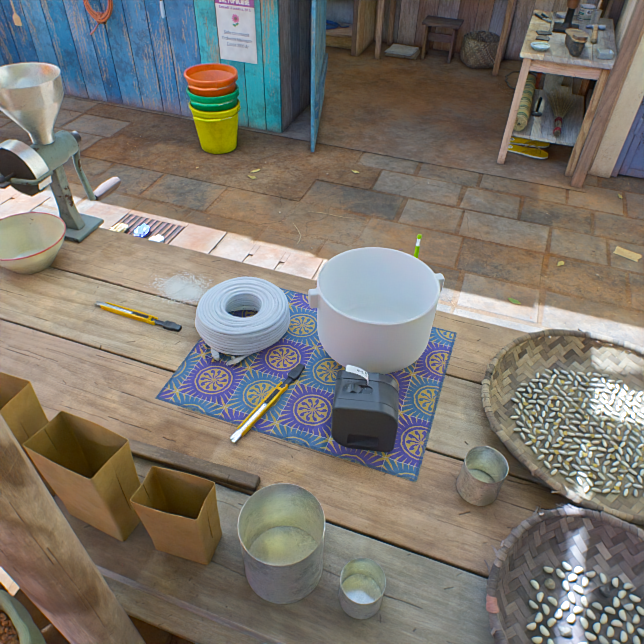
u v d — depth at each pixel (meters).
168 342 0.996
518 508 0.775
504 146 3.134
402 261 0.960
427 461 0.827
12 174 1.047
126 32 3.347
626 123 2.916
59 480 0.662
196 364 0.957
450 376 0.961
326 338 0.902
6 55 3.764
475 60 4.335
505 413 0.893
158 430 0.856
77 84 3.719
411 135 3.460
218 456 0.824
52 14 3.437
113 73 3.567
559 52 2.793
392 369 0.894
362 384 0.802
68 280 1.117
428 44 4.577
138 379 0.930
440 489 0.794
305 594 0.678
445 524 0.755
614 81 2.637
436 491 0.791
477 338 1.024
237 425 0.867
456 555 0.724
